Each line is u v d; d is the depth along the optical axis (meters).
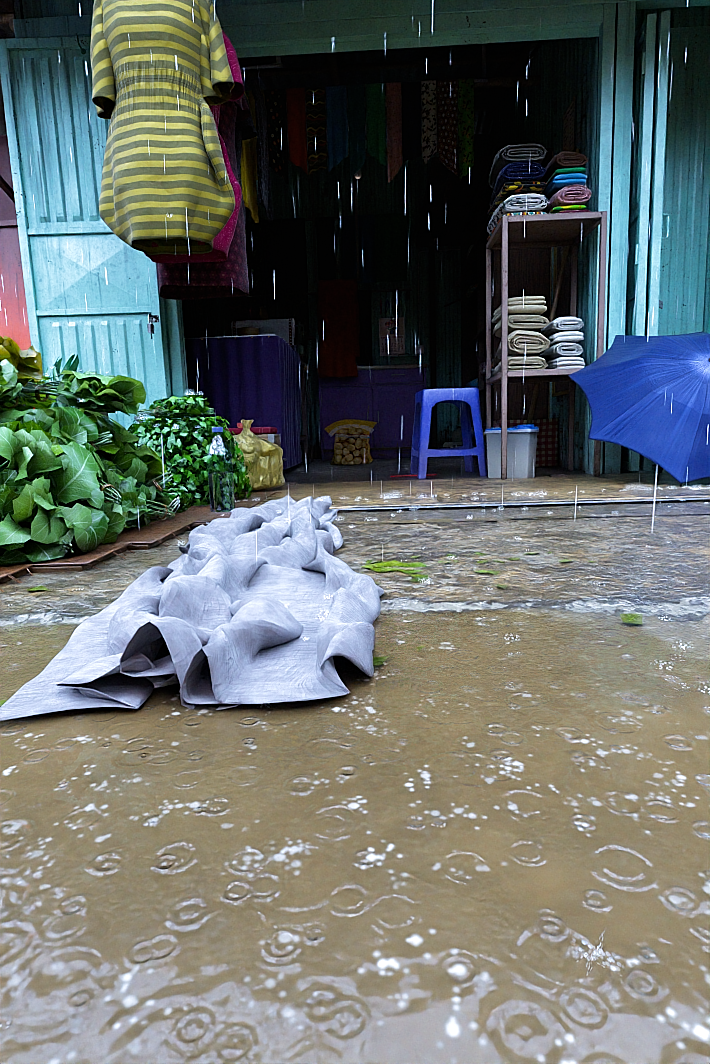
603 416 2.523
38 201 2.809
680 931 0.333
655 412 2.420
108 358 2.922
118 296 2.885
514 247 3.145
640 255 2.836
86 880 0.386
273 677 0.659
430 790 0.468
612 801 0.448
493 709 0.600
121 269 2.865
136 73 2.119
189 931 0.343
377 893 0.366
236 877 0.385
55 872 0.394
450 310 5.830
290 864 0.395
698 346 2.547
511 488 2.489
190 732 0.579
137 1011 0.296
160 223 2.161
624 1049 0.270
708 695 0.607
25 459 1.265
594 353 2.959
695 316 3.326
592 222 2.848
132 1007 0.299
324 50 2.829
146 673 0.631
